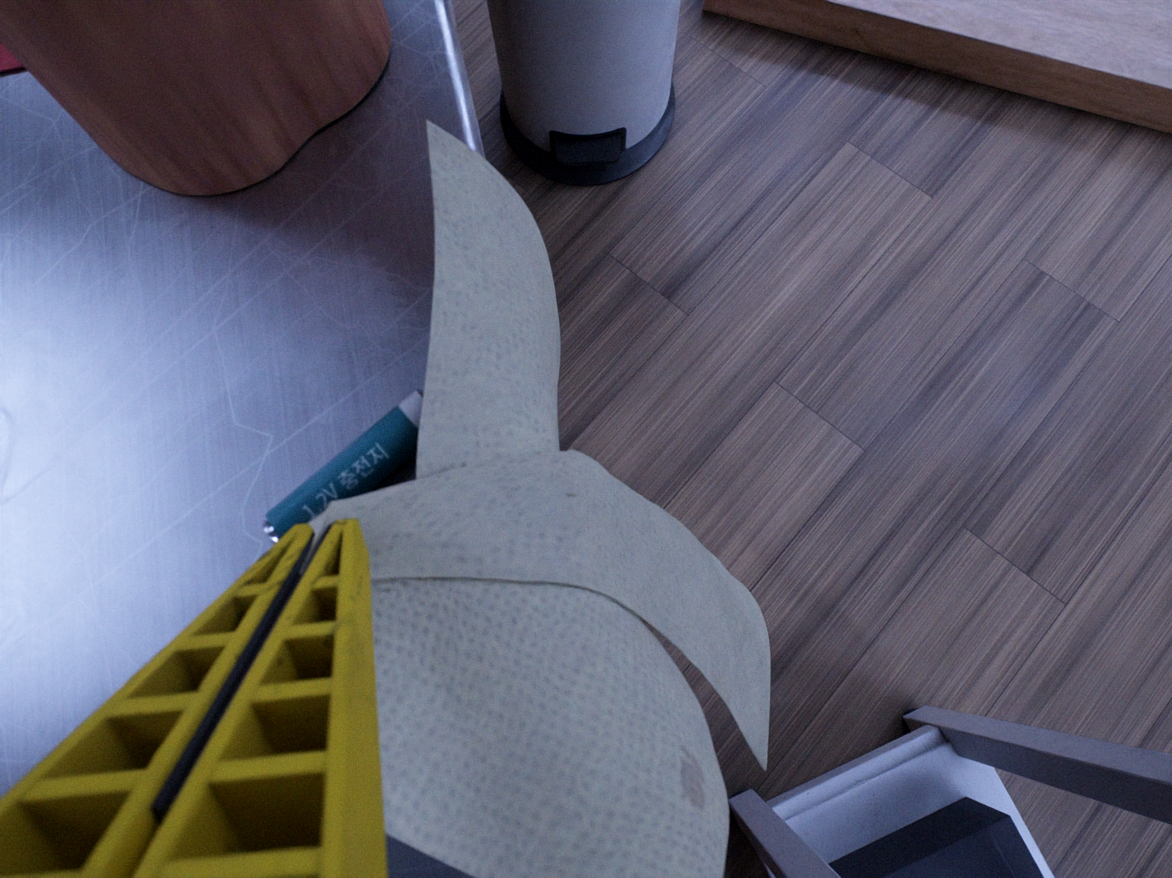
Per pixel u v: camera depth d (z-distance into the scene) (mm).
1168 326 1201
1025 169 1287
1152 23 1276
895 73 1350
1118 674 1069
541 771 132
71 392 171
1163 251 1235
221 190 181
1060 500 1137
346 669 91
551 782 131
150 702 90
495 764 132
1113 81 1238
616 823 129
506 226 182
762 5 1348
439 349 153
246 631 101
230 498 162
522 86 1198
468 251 165
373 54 182
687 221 1292
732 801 1013
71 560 161
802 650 1098
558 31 1045
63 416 169
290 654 100
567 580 151
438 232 160
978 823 817
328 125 187
